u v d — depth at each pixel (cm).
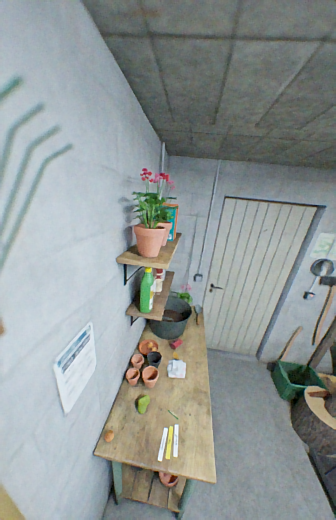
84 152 43.1
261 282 194.1
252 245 179.4
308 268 173.4
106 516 109.1
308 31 36.4
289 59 43.6
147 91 63.0
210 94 60.9
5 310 29.3
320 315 192.2
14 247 29.3
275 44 40.0
